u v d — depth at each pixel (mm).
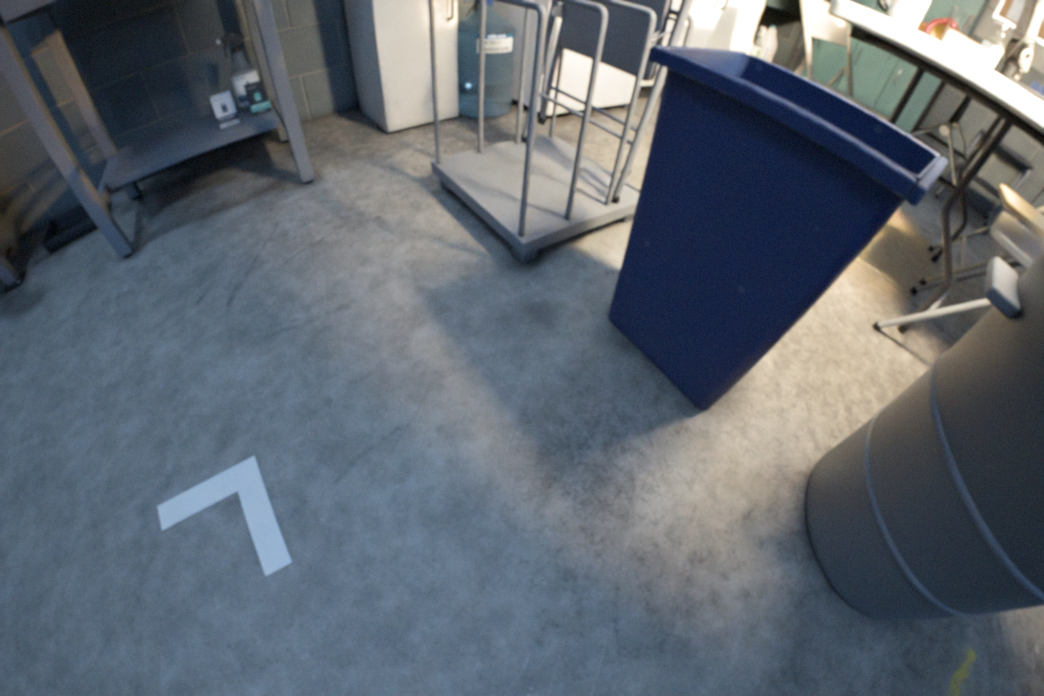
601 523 640
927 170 328
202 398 717
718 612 550
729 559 605
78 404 666
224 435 675
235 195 1174
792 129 381
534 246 965
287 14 1195
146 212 1115
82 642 405
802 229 441
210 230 1054
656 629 536
